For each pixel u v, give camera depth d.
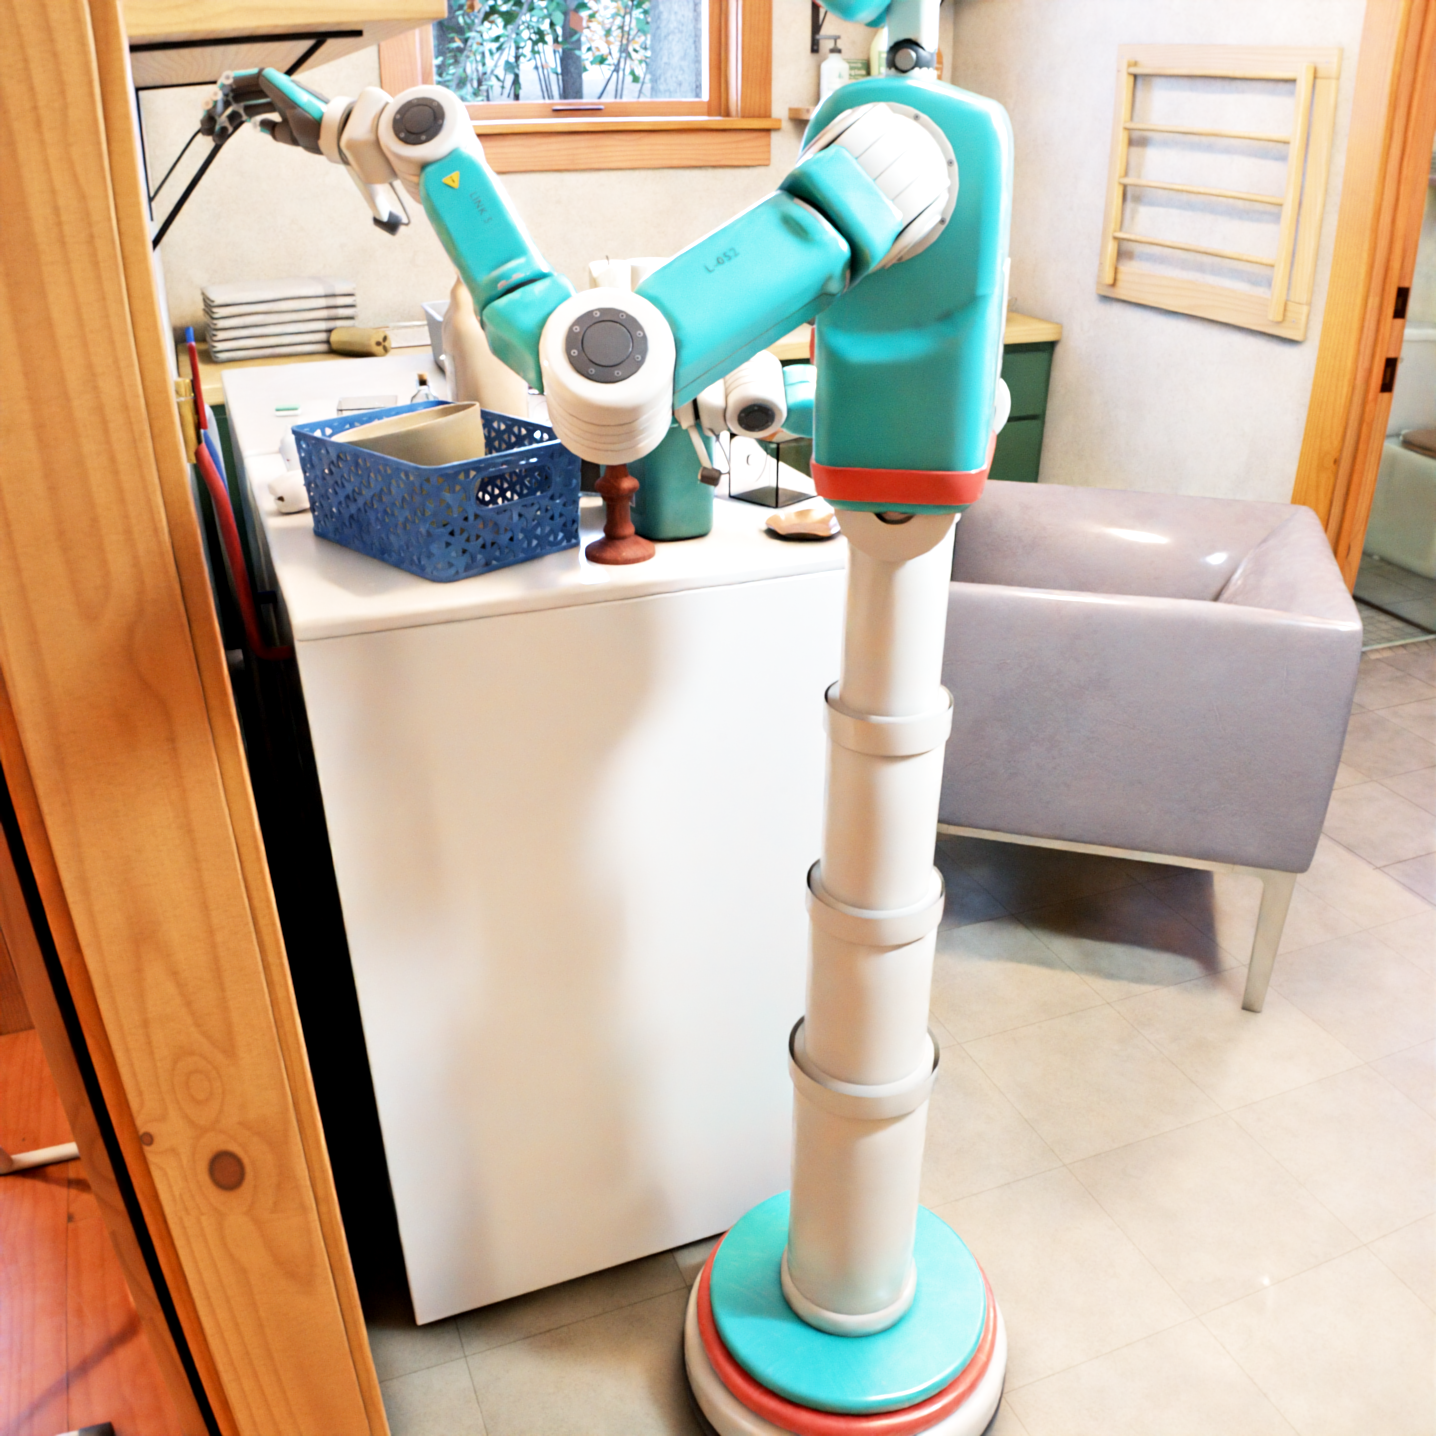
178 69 1.482
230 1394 1.207
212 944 0.984
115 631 0.851
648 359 0.755
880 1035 1.275
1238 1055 2.139
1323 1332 1.642
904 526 1.013
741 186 3.349
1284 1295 1.700
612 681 1.318
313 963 2.374
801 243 0.782
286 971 1.026
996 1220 1.826
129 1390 1.567
